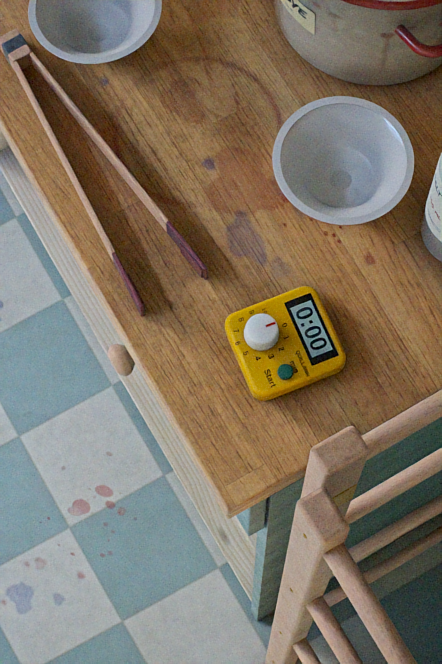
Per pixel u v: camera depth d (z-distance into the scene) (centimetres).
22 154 136.7
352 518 116.0
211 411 128.0
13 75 139.7
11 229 231.9
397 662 89.3
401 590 211.7
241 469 126.2
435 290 131.7
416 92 138.7
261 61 140.0
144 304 129.4
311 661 139.1
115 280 132.2
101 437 220.1
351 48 132.0
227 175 135.8
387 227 133.9
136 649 209.0
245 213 134.4
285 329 128.0
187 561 213.5
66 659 208.5
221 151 136.6
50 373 223.6
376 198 131.0
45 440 219.9
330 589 211.9
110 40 140.2
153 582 212.4
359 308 131.2
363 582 91.2
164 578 212.6
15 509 216.3
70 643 209.3
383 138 132.7
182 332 130.5
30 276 229.1
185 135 137.2
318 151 135.0
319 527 89.0
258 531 151.4
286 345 127.5
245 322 128.2
